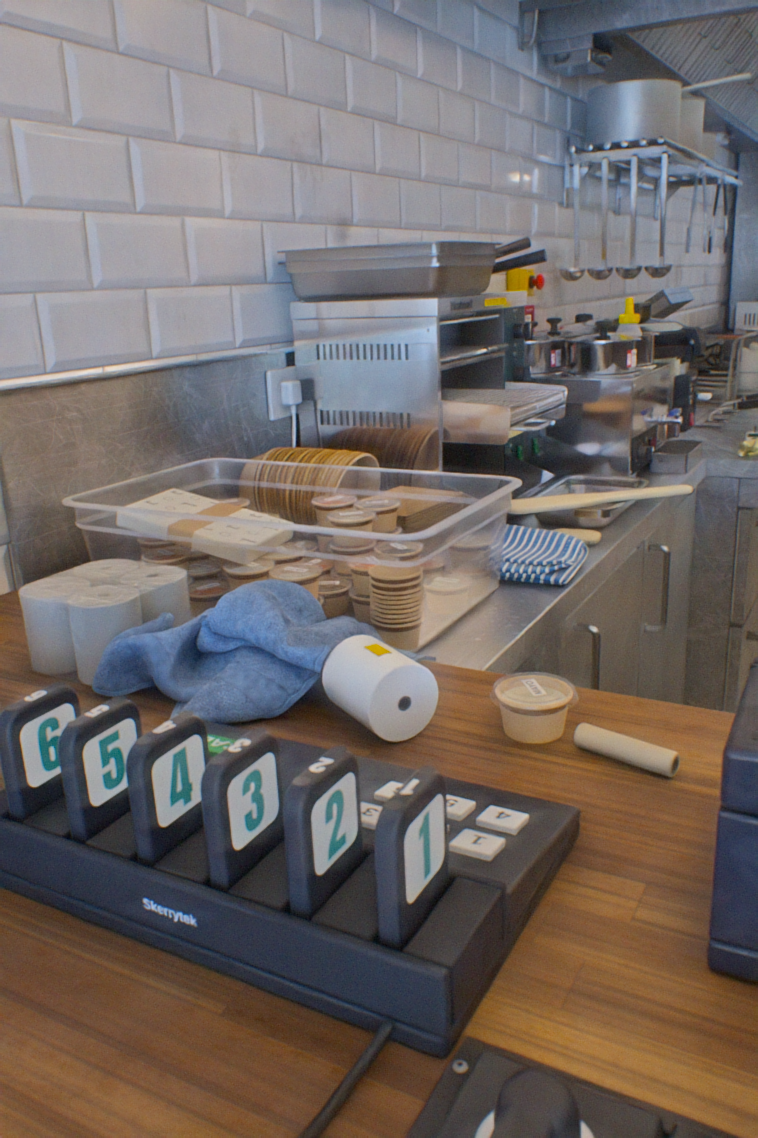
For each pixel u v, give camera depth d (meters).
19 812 0.570
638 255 3.638
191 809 0.546
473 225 2.278
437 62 2.024
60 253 1.193
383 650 0.761
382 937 0.452
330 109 1.695
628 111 2.666
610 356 1.803
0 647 0.987
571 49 2.456
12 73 1.103
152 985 0.498
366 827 0.566
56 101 1.162
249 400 1.549
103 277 1.261
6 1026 0.474
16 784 0.564
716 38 3.308
